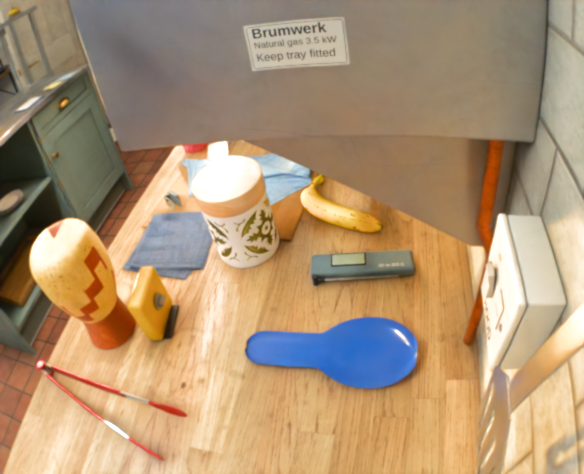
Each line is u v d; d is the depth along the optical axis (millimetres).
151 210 803
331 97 293
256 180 569
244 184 567
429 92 275
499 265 278
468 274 575
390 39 253
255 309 591
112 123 340
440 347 499
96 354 564
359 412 456
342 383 476
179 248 701
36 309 1804
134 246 731
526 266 245
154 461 435
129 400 503
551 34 212
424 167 374
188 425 470
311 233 686
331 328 525
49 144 1793
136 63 294
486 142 341
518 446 270
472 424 415
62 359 563
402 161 374
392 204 412
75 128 1991
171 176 882
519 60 239
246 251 625
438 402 446
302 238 681
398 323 508
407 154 368
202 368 530
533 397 260
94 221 2299
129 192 2569
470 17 227
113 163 2361
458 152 355
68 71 1968
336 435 439
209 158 910
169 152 2858
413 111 288
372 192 406
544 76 242
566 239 226
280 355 522
